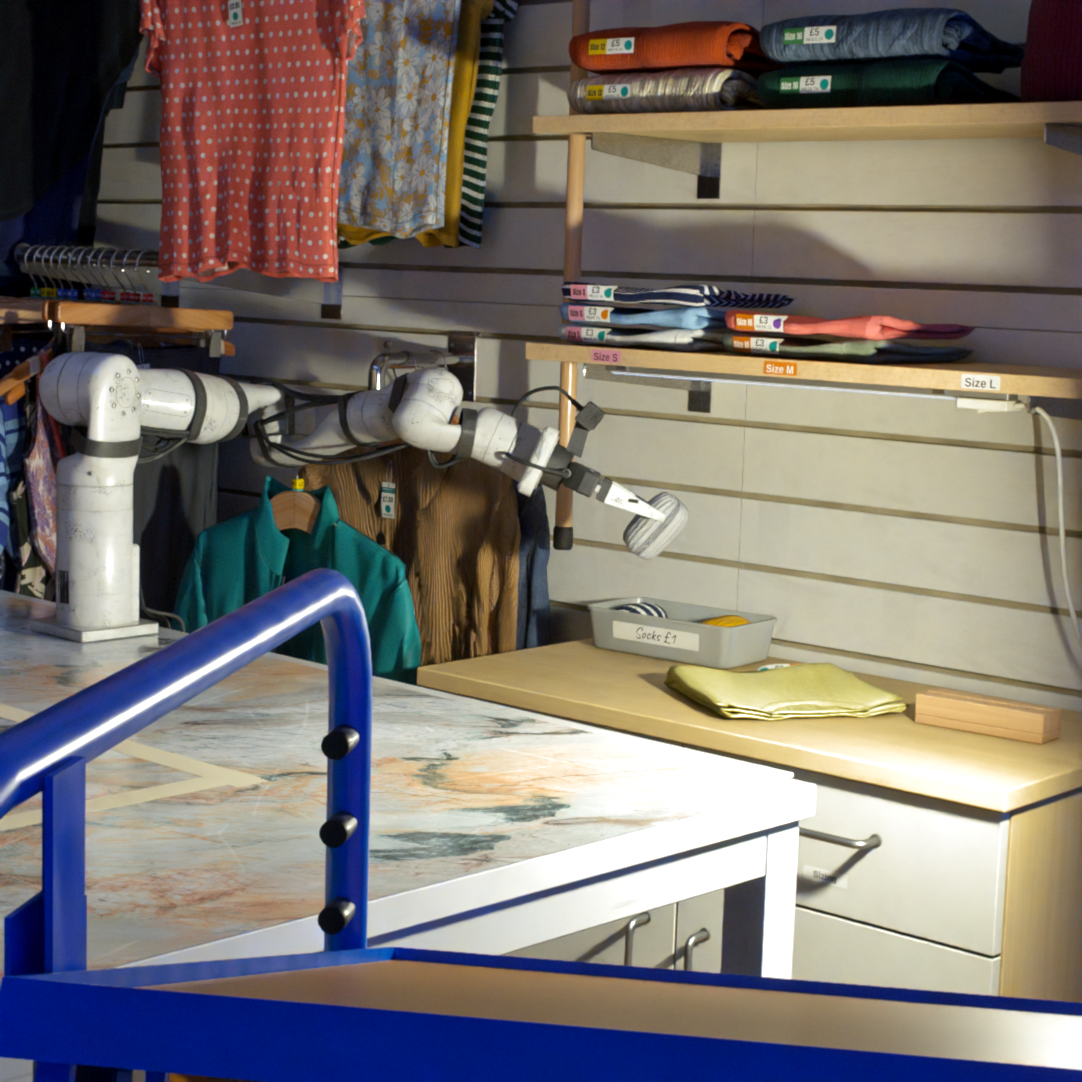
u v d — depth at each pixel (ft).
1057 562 8.811
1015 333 8.859
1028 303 8.809
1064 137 7.879
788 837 6.486
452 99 10.402
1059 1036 3.094
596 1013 2.777
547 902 5.715
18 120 11.579
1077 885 7.918
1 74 11.468
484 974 3.706
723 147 9.775
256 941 4.941
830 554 9.555
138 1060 2.167
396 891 5.270
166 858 5.491
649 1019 2.733
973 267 8.966
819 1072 2.073
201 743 6.787
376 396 9.170
